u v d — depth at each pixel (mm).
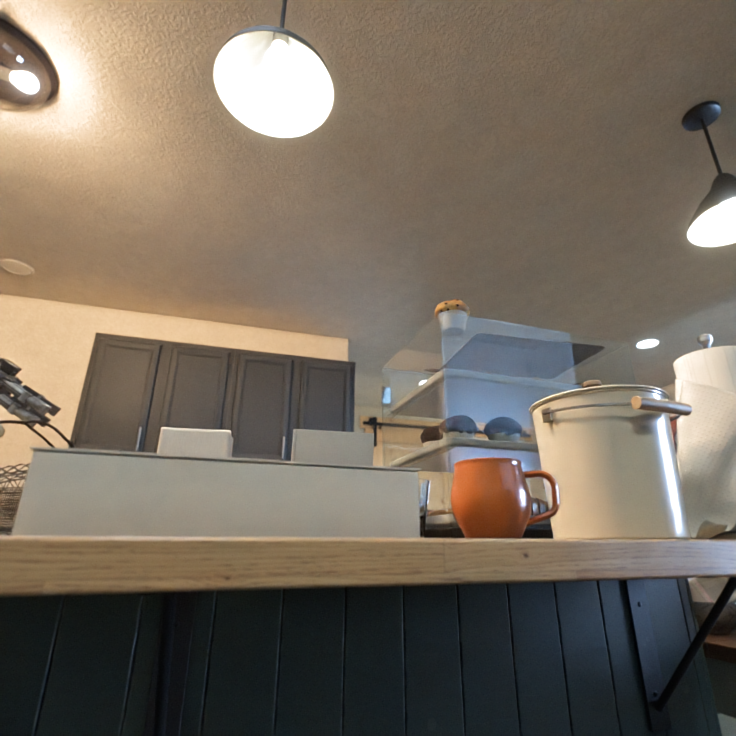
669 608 829
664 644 802
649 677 766
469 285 2933
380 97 1707
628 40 1515
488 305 3176
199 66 1596
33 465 403
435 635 693
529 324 3448
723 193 1539
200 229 2414
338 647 648
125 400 2745
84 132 1849
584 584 795
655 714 748
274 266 2733
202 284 2919
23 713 528
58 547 347
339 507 479
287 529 455
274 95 1251
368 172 2048
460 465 563
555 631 751
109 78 1636
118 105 1736
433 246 2553
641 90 1681
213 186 2127
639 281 2891
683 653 807
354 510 483
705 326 3483
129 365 2819
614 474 594
